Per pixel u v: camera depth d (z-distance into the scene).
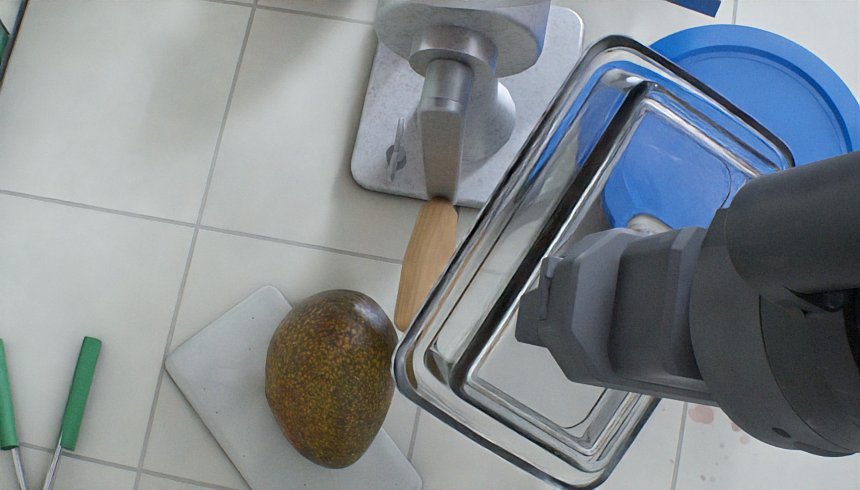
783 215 0.343
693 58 0.776
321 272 0.815
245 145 0.840
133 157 0.839
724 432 0.781
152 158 0.839
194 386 0.783
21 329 0.808
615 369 0.479
